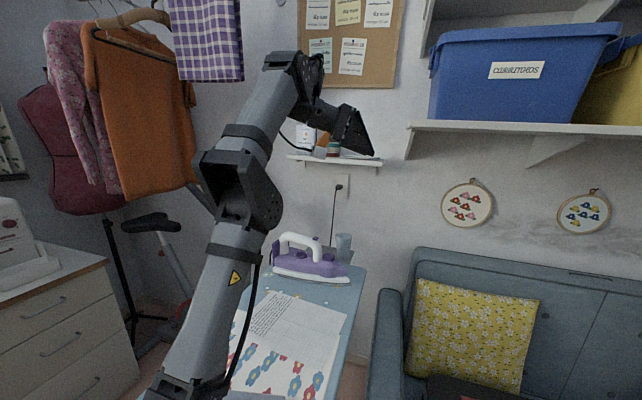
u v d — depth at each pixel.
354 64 0.886
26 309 0.779
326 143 0.496
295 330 0.547
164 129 0.936
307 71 0.398
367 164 0.882
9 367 0.759
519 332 0.760
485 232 0.960
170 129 0.964
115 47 0.751
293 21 0.909
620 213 0.818
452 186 0.939
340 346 0.512
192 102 1.046
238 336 0.523
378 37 0.840
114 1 1.087
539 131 0.565
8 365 0.757
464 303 0.800
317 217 1.153
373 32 0.839
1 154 0.946
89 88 0.705
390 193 1.017
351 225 1.116
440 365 0.823
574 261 0.904
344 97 0.945
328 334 0.540
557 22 0.712
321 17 0.868
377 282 1.176
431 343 0.826
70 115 0.733
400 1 0.787
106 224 1.262
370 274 1.172
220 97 1.093
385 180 1.005
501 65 0.562
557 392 0.864
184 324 0.290
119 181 0.887
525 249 0.939
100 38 0.657
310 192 1.120
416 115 0.895
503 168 0.872
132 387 1.198
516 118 0.597
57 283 0.834
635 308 0.732
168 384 0.273
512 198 0.895
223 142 0.302
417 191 0.983
